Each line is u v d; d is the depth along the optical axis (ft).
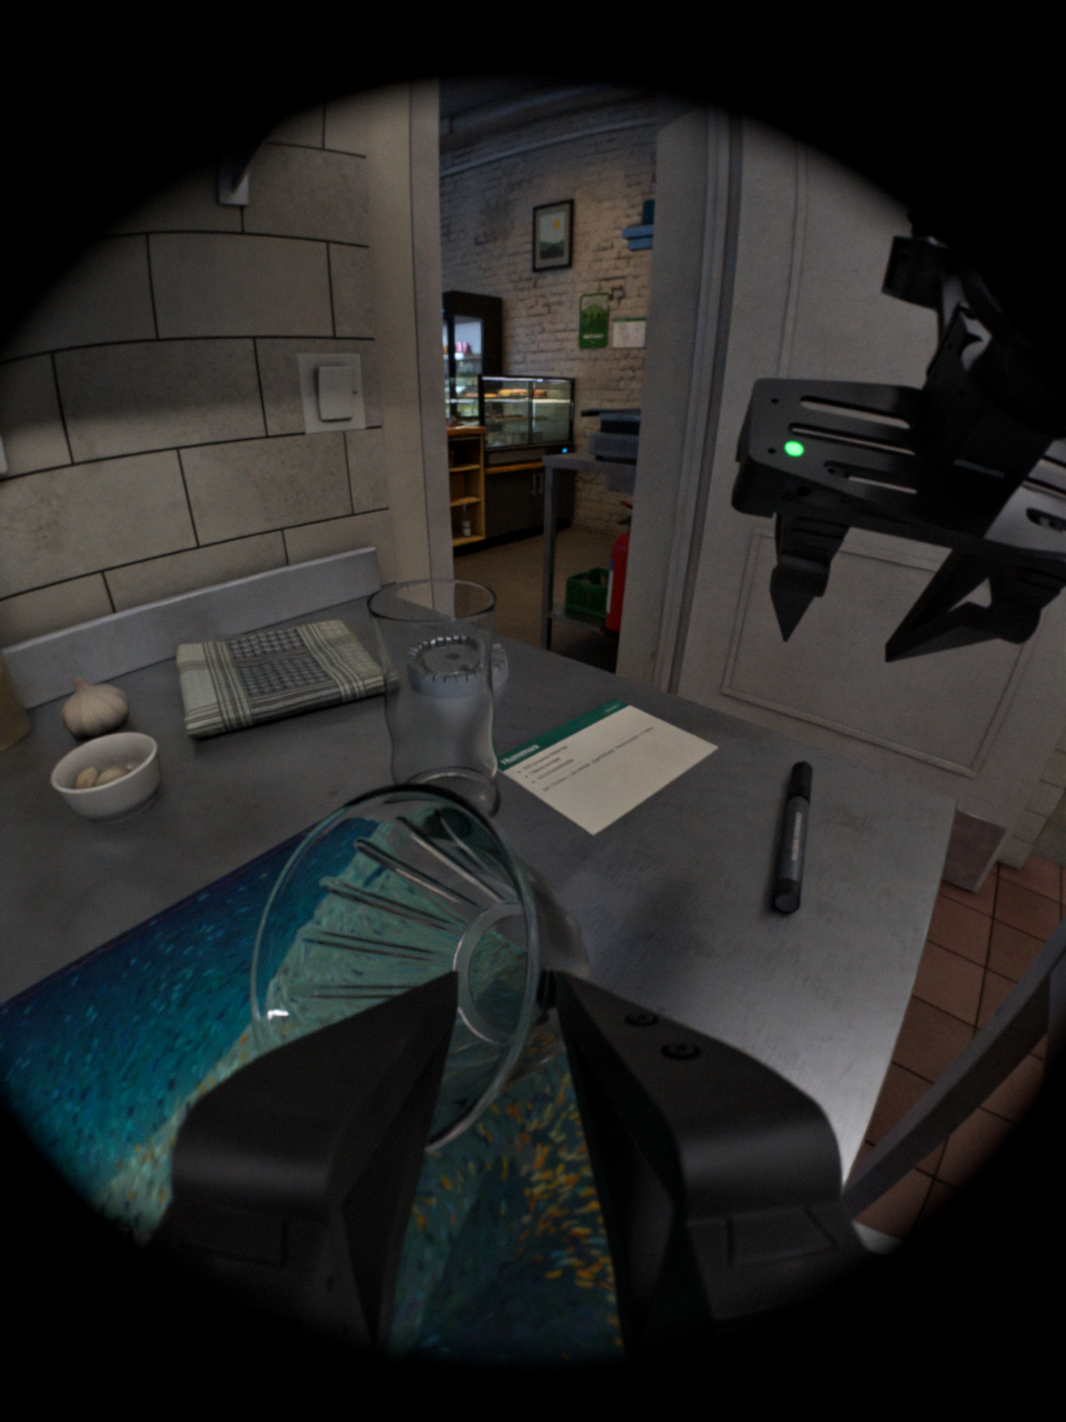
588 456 7.730
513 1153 0.640
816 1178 0.181
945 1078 1.572
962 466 0.505
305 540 2.167
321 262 1.803
